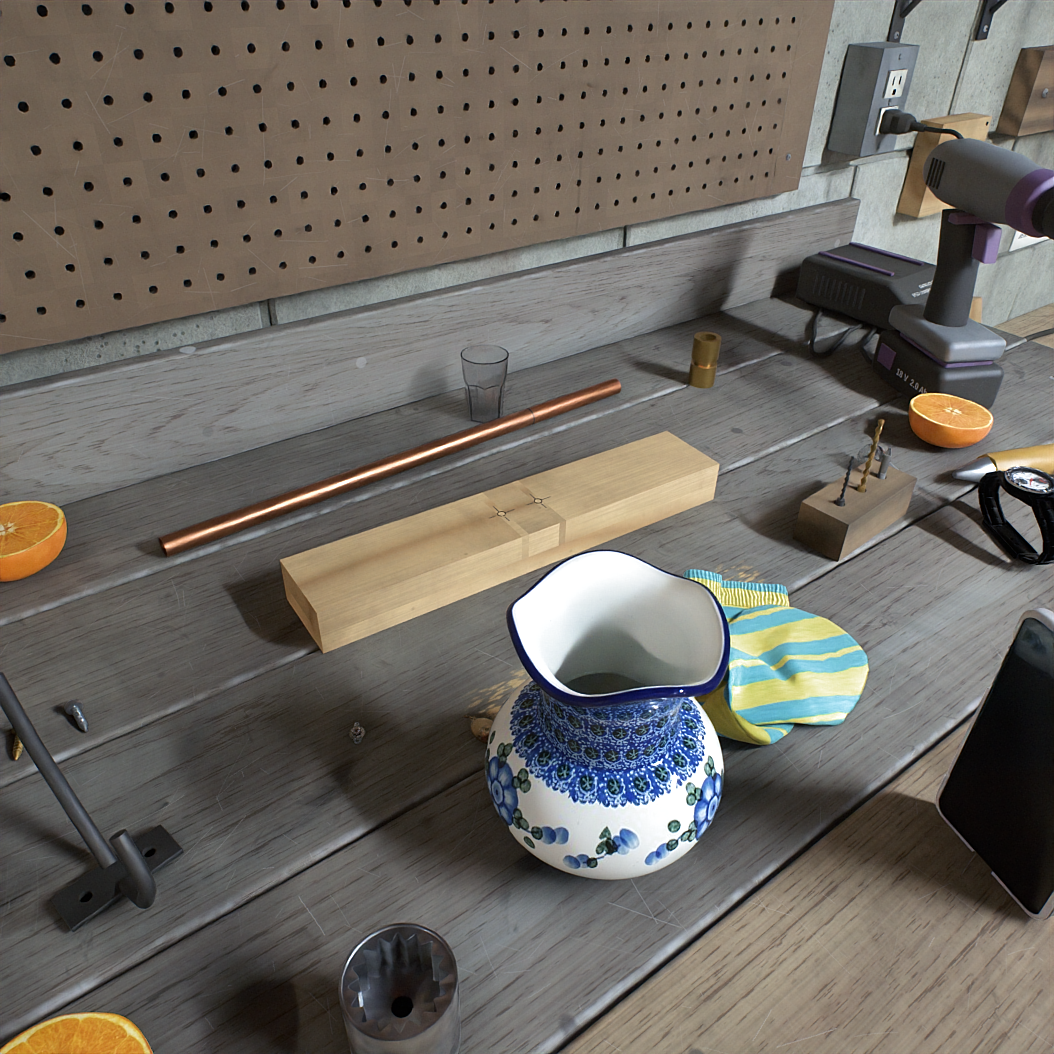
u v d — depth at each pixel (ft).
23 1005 1.203
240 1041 1.172
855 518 2.052
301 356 2.410
